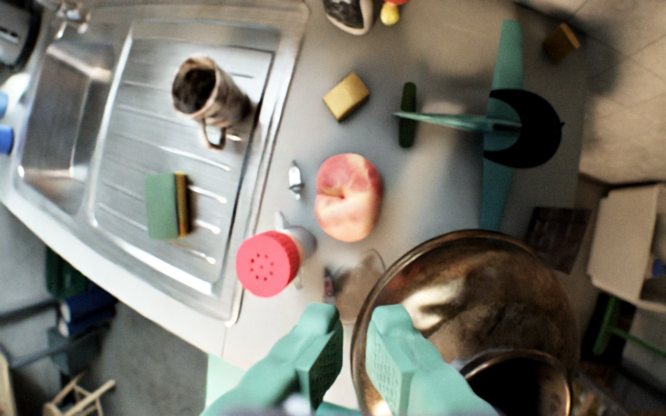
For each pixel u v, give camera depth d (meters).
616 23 0.297
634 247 0.776
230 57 0.432
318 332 0.109
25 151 0.518
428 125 0.386
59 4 0.399
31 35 0.504
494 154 0.280
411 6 0.395
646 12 0.244
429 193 0.383
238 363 0.408
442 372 0.083
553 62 0.364
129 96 0.459
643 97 0.406
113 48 0.465
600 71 0.419
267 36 0.421
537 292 0.191
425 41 0.391
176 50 0.448
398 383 0.085
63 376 1.399
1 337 0.942
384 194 0.391
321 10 0.412
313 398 0.087
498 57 0.321
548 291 0.192
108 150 0.461
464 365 0.186
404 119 0.375
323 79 0.407
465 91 0.381
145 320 1.376
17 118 0.520
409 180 0.387
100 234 0.451
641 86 0.383
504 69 0.321
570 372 0.181
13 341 1.023
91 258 0.456
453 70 0.384
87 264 0.457
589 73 0.444
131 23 0.461
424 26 0.392
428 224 0.382
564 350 0.180
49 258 1.306
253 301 0.408
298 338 0.107
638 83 0.381
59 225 0.470
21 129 0.509
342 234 0.327
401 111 0.392
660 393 0.637
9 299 1.018
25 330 1.119
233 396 0.070
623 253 0.832
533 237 0.341
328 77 0.406
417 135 0.388
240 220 0.413
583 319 1.086
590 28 0.339
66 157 0.655
